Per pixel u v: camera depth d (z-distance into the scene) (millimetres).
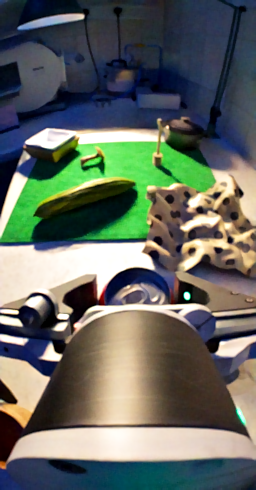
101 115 666
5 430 167
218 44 401
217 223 310
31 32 570
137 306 71
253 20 226
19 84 595
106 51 752
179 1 423
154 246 297
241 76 389
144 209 373
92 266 313
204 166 458
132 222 356
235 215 332
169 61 754
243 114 451
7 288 291
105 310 73
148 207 376
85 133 573
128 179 392
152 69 866
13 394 183
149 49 764
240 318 91
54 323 94
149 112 682
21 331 90
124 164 457
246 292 282
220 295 117
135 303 156
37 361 75
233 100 467
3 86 578
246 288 286
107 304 157
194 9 387
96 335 56
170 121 482
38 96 637
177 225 326
